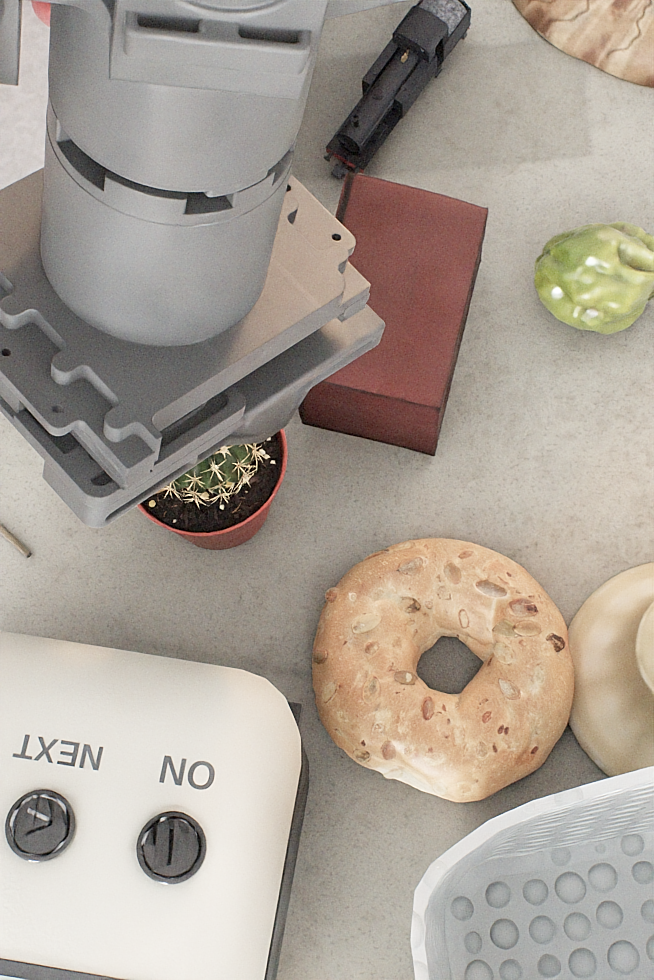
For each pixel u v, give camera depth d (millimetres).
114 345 415
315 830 574
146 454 408
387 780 577
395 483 608
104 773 470
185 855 459
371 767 567
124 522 608
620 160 643
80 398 412
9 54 348
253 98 352
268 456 562
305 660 591
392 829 573
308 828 574
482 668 572
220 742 473
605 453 609
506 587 569
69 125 370
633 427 611
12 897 461
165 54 297
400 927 563
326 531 604
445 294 573
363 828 573
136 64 309
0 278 423
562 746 579
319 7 292
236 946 462
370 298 574
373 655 563
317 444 614
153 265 392
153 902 459
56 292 420
